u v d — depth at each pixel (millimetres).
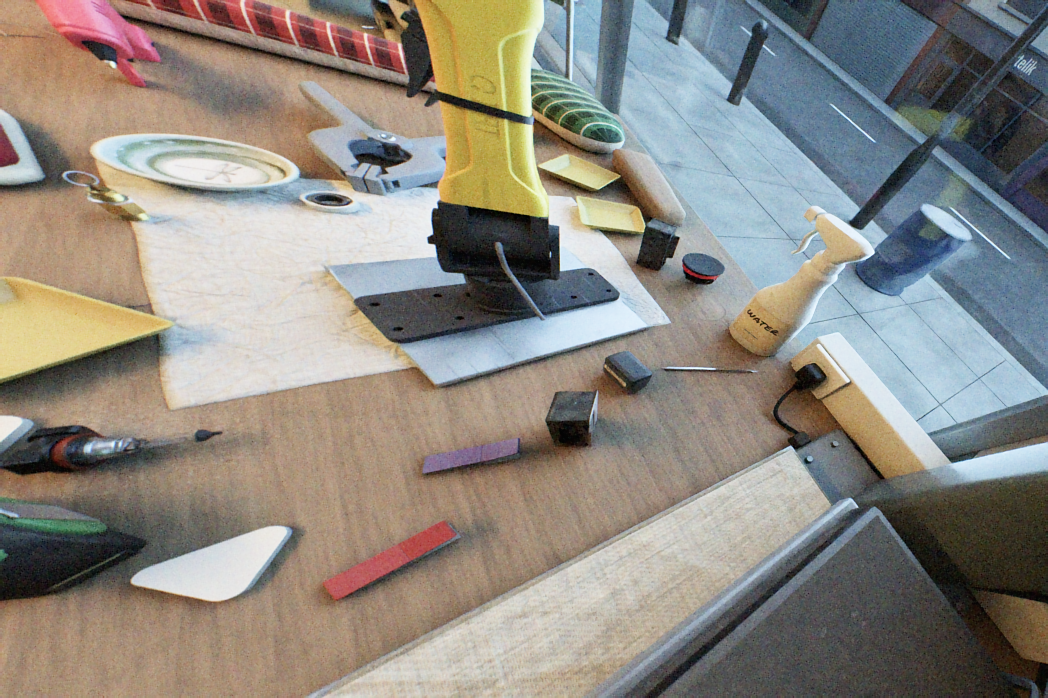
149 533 205
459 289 362
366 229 374
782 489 339
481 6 218
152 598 193
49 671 170
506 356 350
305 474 247
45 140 296
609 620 225
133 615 188
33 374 220
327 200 373
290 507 234
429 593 239
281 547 223
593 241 517
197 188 316
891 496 338
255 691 190
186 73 390
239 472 234
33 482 198
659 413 397
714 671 137
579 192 573
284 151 386
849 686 154
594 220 540
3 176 262
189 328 265
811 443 433
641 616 234
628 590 239
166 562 198
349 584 222
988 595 419
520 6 225
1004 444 464
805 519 331
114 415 225
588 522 304
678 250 598
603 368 383
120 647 181
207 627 195
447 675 184
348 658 209
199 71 399
